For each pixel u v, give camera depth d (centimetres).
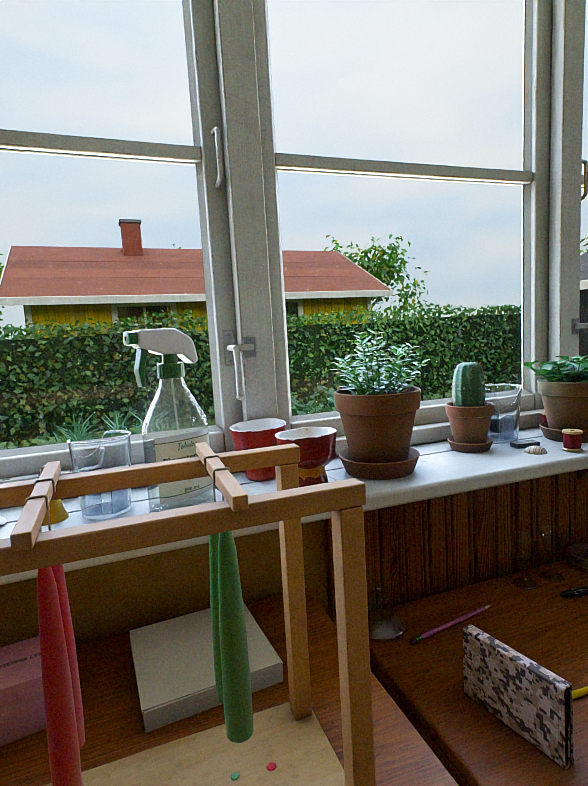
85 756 47.6
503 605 79.1
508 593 82.5
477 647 58.0
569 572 88.3
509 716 55.2
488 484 71.6
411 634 72.8
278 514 31.9
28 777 45.8
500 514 89.4
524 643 69.6
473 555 88.1
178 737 49.1
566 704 50.4
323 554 78.8
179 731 49.8
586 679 62.3
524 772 50.1
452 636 71.9
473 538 88.4
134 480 41.3
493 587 84.6
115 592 68.0
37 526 27.9
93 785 43.1
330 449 64.3
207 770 43.8
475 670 58.6
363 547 34.3
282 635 64.4
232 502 29.7
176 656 57.7
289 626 47.7
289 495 32.3
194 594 71.9
